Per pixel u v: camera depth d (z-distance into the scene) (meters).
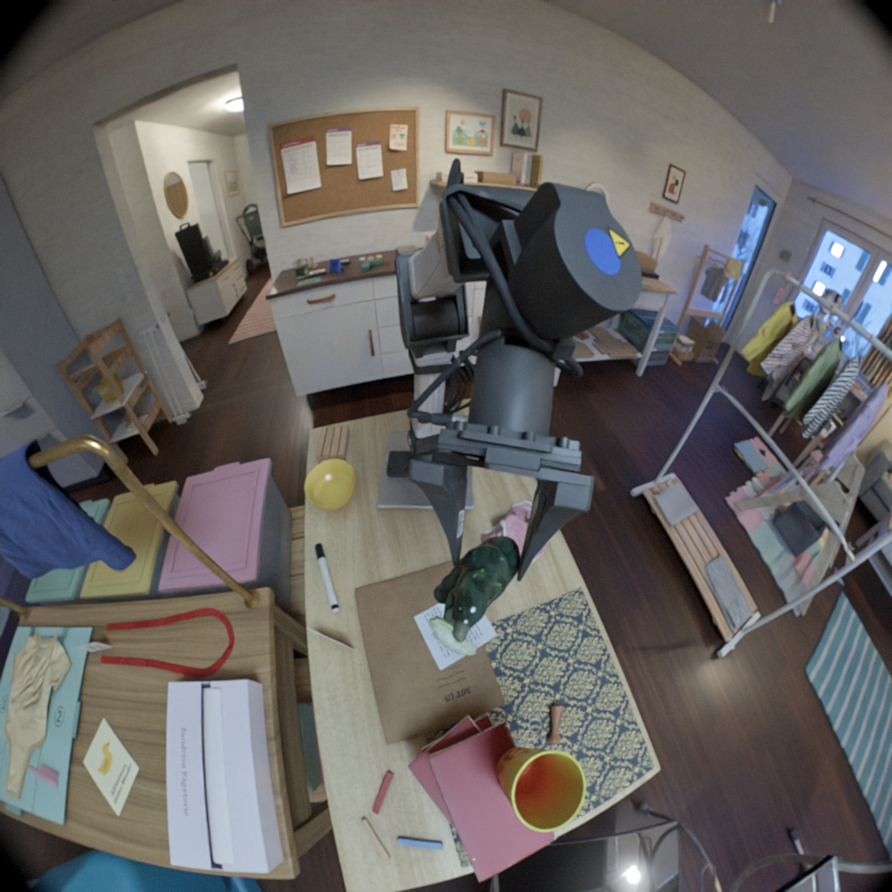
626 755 0.361
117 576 0.530
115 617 0.386
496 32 0.945
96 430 1.372
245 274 4.349
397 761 0.371
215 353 2.574
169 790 0.208
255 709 0.343
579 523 1.509
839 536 0.576
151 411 1.633
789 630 0.995
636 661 1.051
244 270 4.317
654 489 1.562
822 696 0.705
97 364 1.078
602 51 1.036
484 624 0.531
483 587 0.197
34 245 0.644
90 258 0.940
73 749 0.189
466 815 0.254
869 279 1.258
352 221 1.594
